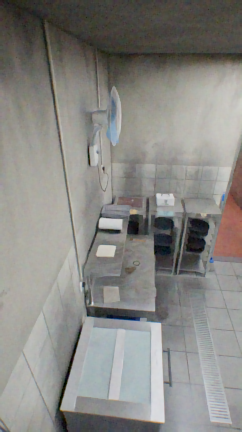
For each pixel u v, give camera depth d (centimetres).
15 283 87.4
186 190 313.0
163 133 277.3
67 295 150.6
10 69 77.5
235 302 303.0
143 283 221.9
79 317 183.7
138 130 278.2
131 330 179.2
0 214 76.1
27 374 100.8
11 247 83.5
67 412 136.6
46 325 119.2
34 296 103.6
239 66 236.1
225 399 211.8
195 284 328.9
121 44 171.5
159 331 177.9
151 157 293.9
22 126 86.6
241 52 223.5
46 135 107.4
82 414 136.0
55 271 127.3
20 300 91.7
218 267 358.5
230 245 405.5
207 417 200.6
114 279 226.1
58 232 128.8
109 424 140.3
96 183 220.7
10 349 86.3
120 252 197.9
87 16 91.8
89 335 174.9
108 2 74.3
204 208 292.7
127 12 85.8
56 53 113.8
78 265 170.7
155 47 188.2
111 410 135.7
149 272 234.4
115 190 323.3
